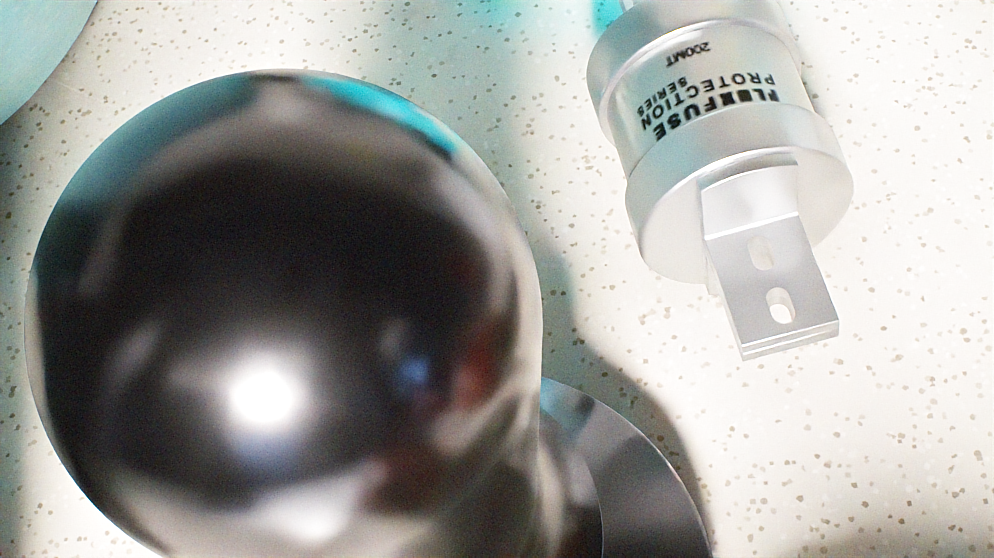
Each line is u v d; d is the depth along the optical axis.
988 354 0.196
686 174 0.185
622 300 0.209
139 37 0.251
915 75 0.221
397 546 0.115
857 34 0.226
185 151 0.108
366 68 0.239
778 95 0.191
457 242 0.110
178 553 0.114
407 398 0.107
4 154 0.242
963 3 0.226
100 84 0.247
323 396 0.104
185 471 0.106
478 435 0.113
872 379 0.197
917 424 0.192
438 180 0.112
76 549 0.203
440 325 0.108
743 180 0.184
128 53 0.249
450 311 0.108
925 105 0.218
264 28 0.247
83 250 0.109
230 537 0.109
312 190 0.106
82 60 0.250
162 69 0.246
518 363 0.115
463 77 0.235
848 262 0.206
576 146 0.224
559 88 0.230
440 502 0.114
